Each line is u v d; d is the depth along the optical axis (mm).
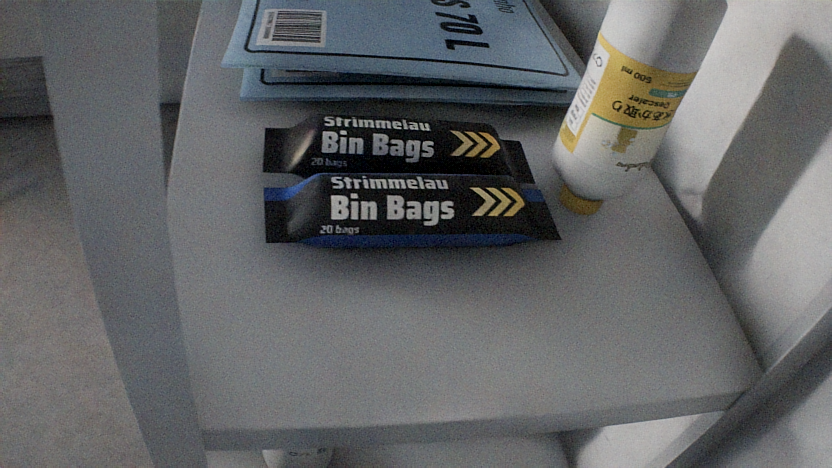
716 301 484
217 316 406
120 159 200
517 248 488
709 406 436
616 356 433
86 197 210
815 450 395
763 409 456
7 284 943
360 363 400
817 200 407
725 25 490
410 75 545
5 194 1070
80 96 179
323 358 398
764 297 463
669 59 393
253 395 373
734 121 492
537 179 548
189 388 310
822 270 403
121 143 196
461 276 461
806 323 408
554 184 547
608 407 404
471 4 631
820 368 400
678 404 421
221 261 436
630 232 522
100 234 224
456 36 579
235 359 387
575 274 479
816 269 409
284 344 400
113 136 193
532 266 478
